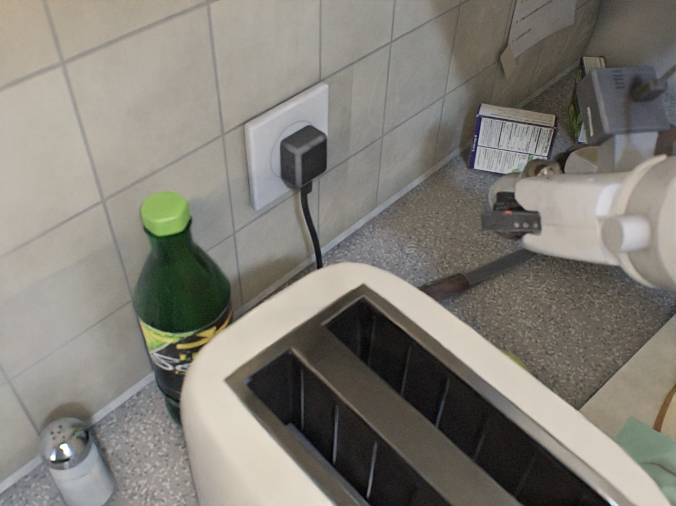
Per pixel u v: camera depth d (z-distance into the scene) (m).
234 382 0.355
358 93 0.588
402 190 0.747
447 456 0.328
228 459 0.329
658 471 0.470
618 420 0.546
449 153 0.790
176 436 0.541
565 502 0.342
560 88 0.903
